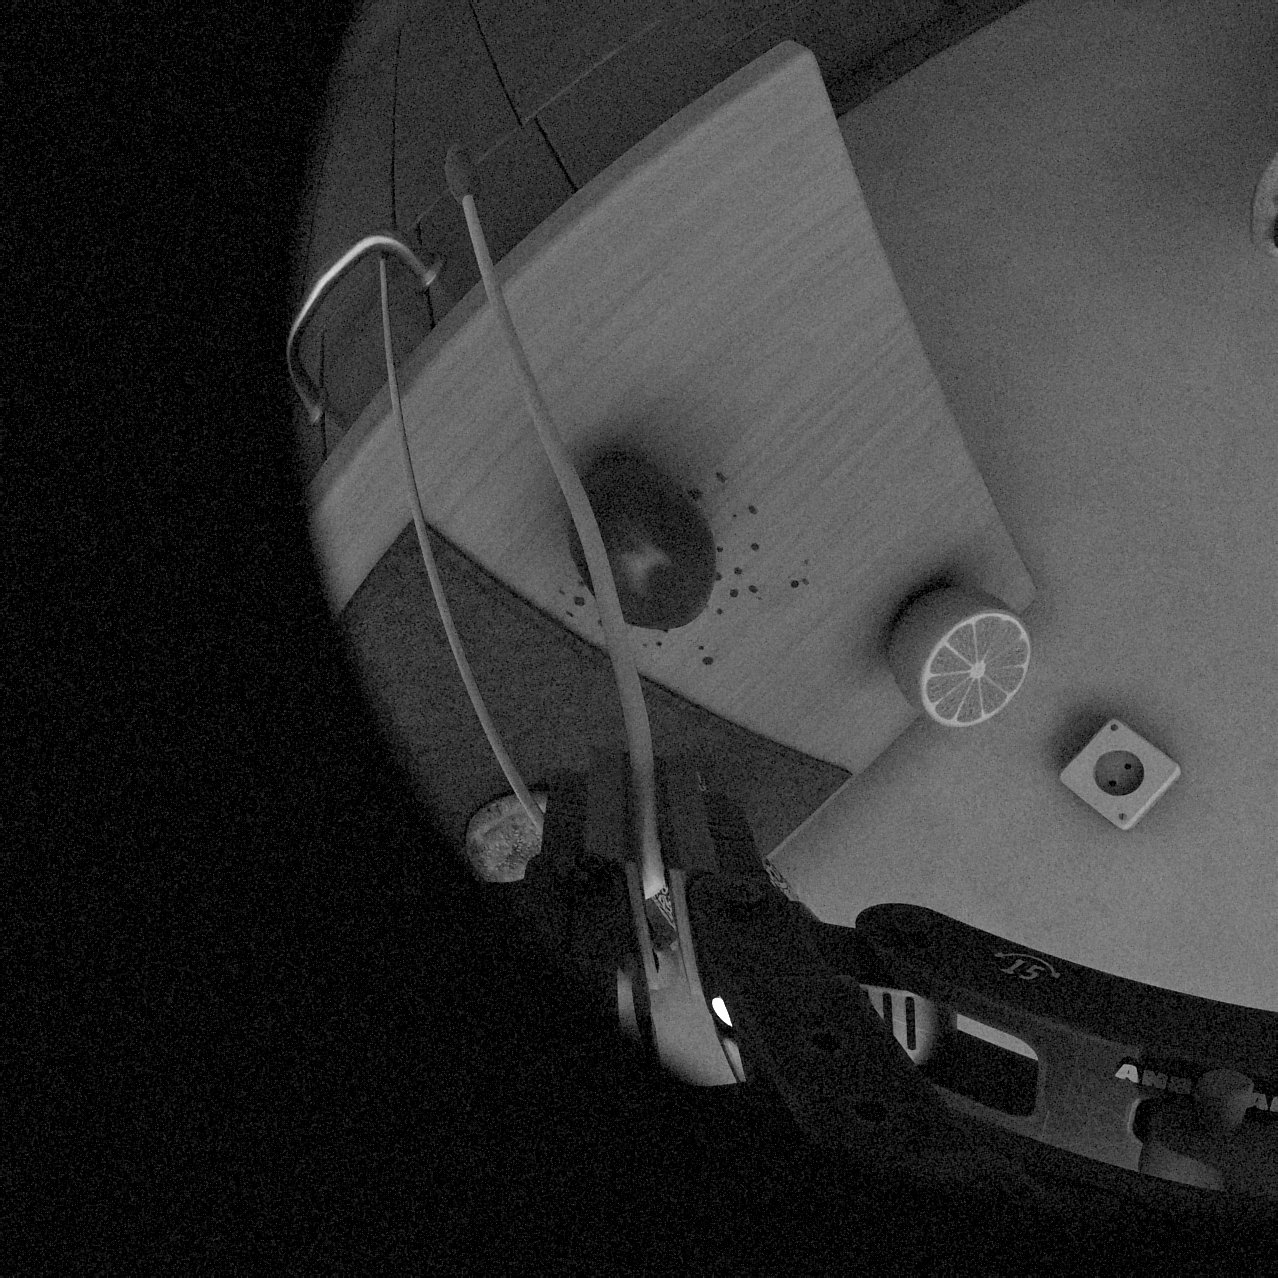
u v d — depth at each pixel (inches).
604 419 10.16
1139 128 43.52
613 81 11.84
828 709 19.43
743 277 11.47
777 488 14.29
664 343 10.66
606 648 11.74
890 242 38.77
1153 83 46.16
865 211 13.03
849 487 16.14
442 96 13.29
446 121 12.32
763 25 40.78
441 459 7.58
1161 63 47.48
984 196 40.53
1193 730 24.71
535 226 9.43
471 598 8.46
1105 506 29.96
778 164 11.02
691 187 9.88
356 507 6.23
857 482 16.29
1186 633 26.87
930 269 37.54
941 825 22.45
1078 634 26.89
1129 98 45.29
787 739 18.36
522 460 8.97
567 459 3.99
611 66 12.25
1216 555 28.66
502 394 8.31
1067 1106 2.02
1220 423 32.07
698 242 10.43
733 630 14.83
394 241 7.98
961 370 33.90
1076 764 22.65
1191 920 20.55
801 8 42.26
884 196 40.93
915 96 46.53
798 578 16.01
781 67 10.27
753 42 40.78
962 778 23.55
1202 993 18.87
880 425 16.08
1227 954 19.75
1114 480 30.63
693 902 2.20
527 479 9.15
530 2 15.96
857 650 19.32
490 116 11.95
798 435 14.16
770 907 2.41
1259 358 33.95
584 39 13.35
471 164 6.21
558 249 8.38
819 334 13.47
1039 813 22.89
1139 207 39.64
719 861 2.86
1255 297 35.97
